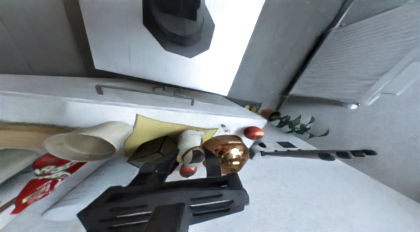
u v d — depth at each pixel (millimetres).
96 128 178
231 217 300
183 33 249
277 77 1158
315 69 940
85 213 78
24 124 188
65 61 678
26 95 177
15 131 161
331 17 938
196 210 93
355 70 706
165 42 300
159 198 84
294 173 539
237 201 97
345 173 630
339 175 599
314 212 362
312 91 934
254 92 1195
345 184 534
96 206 79
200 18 242
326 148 864
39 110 185
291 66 1122
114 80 568
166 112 248
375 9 735
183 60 344
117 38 277
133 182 105
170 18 230
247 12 315
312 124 988
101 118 219
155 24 275
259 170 509
